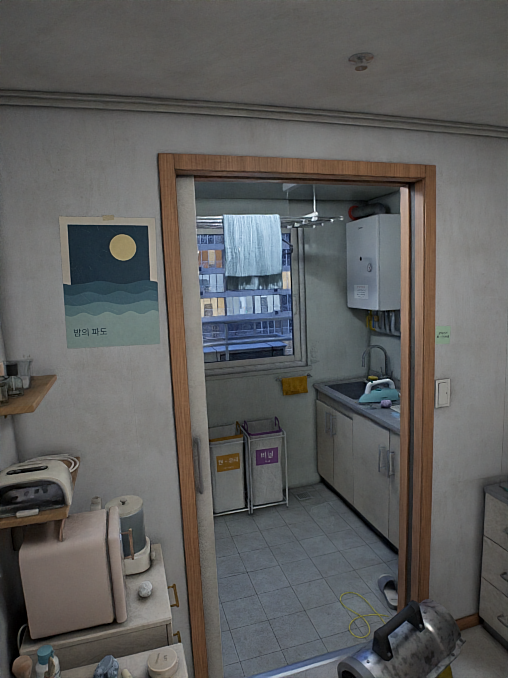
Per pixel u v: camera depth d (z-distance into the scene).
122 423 1.512
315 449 3.662
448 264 1.819
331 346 3.594
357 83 1.346
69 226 1.391
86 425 1.478
